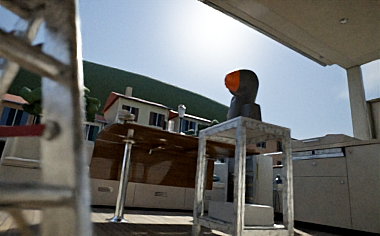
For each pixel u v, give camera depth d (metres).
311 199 2.633
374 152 2.209
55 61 0.476
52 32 0.579
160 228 1.884
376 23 2.439
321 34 2.688
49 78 0.495
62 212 0.391
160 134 1.851
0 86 0.639
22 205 0.340
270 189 3.279
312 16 2.438
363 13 2.329
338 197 2.396
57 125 0.464
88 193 0.412
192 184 2.732
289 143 1.476
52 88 0.508
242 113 1.571
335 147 2.525
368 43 2.756
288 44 3.050
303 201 2.709
